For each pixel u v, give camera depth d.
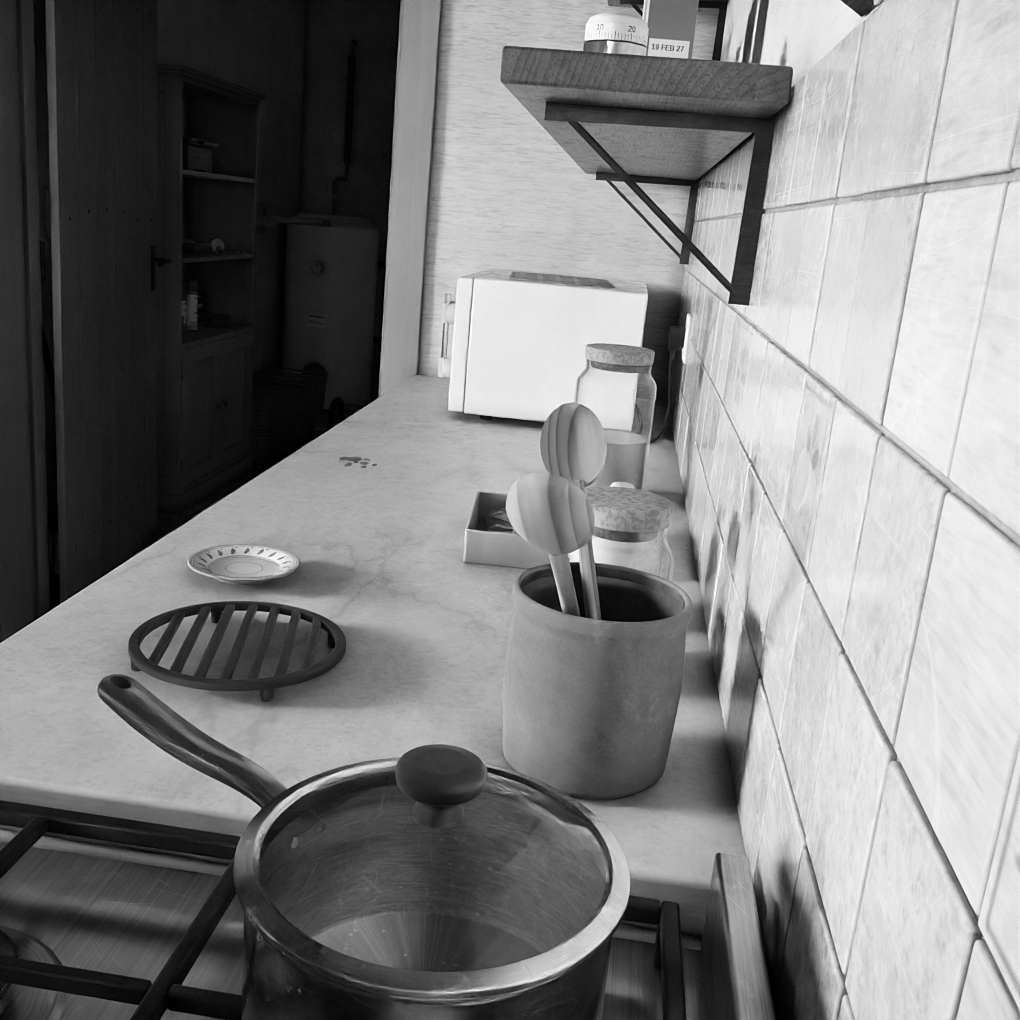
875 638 0.428
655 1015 0.595
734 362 1.091
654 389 1.492
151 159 3.689
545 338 1.983
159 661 0.855
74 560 3.170
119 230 3.383
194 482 4.499
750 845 0.662
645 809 0.725
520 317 1.979
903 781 0.373
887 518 0.431
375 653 0.940
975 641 0.317
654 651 0.702
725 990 0.539
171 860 0.695
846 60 0.642
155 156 3.737
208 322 4.807
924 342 0.408
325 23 6.233
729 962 0.539
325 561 1.169
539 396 2.011
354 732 0.796
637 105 0.963
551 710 0.710
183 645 0.879
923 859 0.339
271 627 0.931
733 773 0.766
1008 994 0.269
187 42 4.706
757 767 0.670
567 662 0.699
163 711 0.609
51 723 0.770
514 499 0.611
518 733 0.737
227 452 4.845
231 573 1.085
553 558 0.648
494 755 0.780
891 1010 0.354
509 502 0.617
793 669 0.592
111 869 0.679
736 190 1.302
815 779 0.509
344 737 0.787
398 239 2.471
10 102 2.652
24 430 2.885
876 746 0.408
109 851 0.699
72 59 2.866
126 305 3.515
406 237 2.468
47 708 0.791
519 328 1.984
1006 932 0.269
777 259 0.856
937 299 0.398
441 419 2.028
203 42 4.871
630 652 0.694
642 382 2.499
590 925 0.443
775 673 0.647
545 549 0.639
